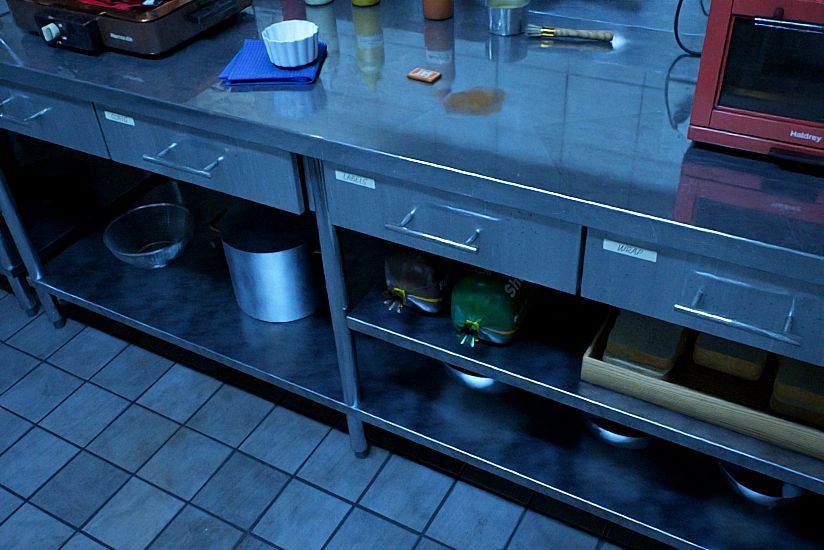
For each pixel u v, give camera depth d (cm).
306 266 177.1
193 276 199.8
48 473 175.6
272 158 130.1
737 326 98.7
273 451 176.8
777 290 98.1
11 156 246.0
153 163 147.0
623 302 111.0
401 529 159.5
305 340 179.1
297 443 178.2
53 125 156.2
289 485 169.4
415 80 134.3
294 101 130.6
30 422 187.8
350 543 157.6
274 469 172.9
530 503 162.8
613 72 132.4
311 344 178.0
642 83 128.7
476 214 115.2
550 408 159.5
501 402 161.4
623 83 129.0
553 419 157.2
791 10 95.1
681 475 145.3
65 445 181.6
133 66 145.5
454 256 122.2
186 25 148.9
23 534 163.6
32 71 147.5
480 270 134.5
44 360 204.3
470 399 162.5
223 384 194.1
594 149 113.3
